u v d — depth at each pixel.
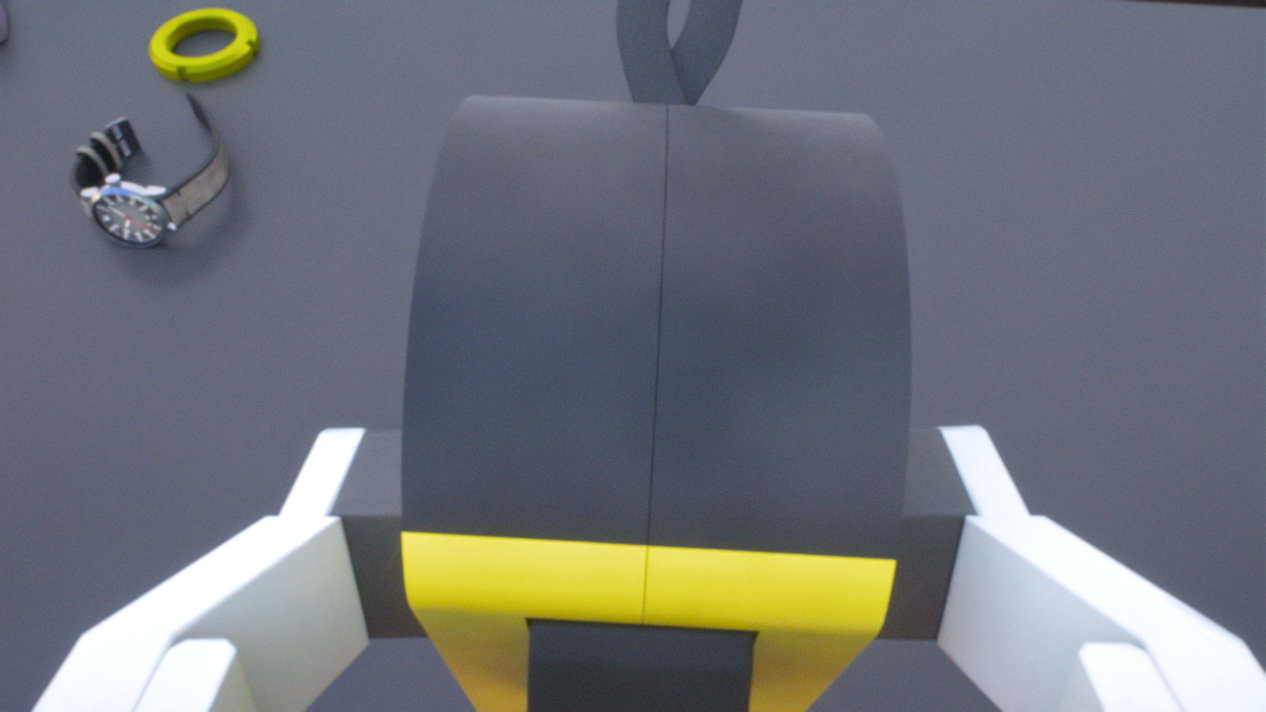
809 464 0.081
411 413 0.081
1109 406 0.372
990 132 0.471
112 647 0.079
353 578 0.098
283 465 0.358
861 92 0.490
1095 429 0.365
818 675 0.102
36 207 0.442
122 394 0.378
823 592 0.084
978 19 0.528
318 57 0.511
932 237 0.427
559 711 0.089
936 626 0.101
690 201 0.086
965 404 0.373
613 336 0.081
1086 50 0.511
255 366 0.386
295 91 0.493
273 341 0.394
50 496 0.350
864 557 0.082
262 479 0.354
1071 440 0.362
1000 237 0.427
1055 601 0.085
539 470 0.081
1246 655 0.076
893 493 0.081
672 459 0.081
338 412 0.372
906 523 0.094
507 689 0.118
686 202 0.086
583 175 0.088
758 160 0.090
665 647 0.088
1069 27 0.523
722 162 0.090
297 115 0.482
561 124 0.094
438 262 0.083
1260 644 0.314
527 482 0.081
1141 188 0.446
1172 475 0.353
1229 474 0.353
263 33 0.524
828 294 0.082
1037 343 0.391
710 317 0.082
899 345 0.081
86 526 0.343
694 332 0.081
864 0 0.540
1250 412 0.370
